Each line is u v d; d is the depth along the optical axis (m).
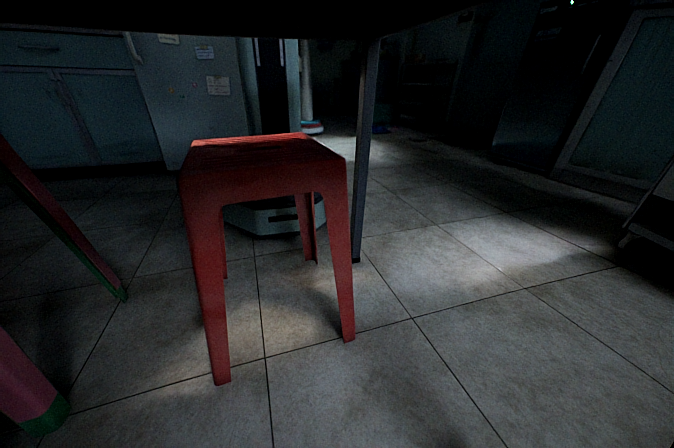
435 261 0.884
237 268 0.864
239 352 0.597
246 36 0.509
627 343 0.616
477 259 0.891
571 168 1.436
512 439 0.455
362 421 0.475
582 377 0.547
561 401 0.507
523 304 0.714
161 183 1.589
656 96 1.136
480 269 0.844
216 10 0.477
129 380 0.548
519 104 1.673
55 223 0.561
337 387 0.527
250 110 1.030
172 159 1.585
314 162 0.410
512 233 1.036
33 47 1.294
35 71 1.358
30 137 1.479
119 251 0.959
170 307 0.719
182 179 0.355
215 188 0.373
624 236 0.909
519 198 1.332
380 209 1.239
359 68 3.888
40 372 0.459
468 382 0.534
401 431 0.462
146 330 0.654
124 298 0.736
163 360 0.584
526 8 2.065
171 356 0.592
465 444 0.448
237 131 1.612
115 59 1.410
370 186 1.504
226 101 1.517
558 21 1.441
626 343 0.616
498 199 1.324
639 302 0.724
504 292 0.754
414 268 0.852
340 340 0.621
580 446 0.449
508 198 1.334
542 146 1.578
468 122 2.691
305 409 0.493
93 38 1.353
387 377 0.543
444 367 0.561
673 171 0.783
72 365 0.582
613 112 1.264
